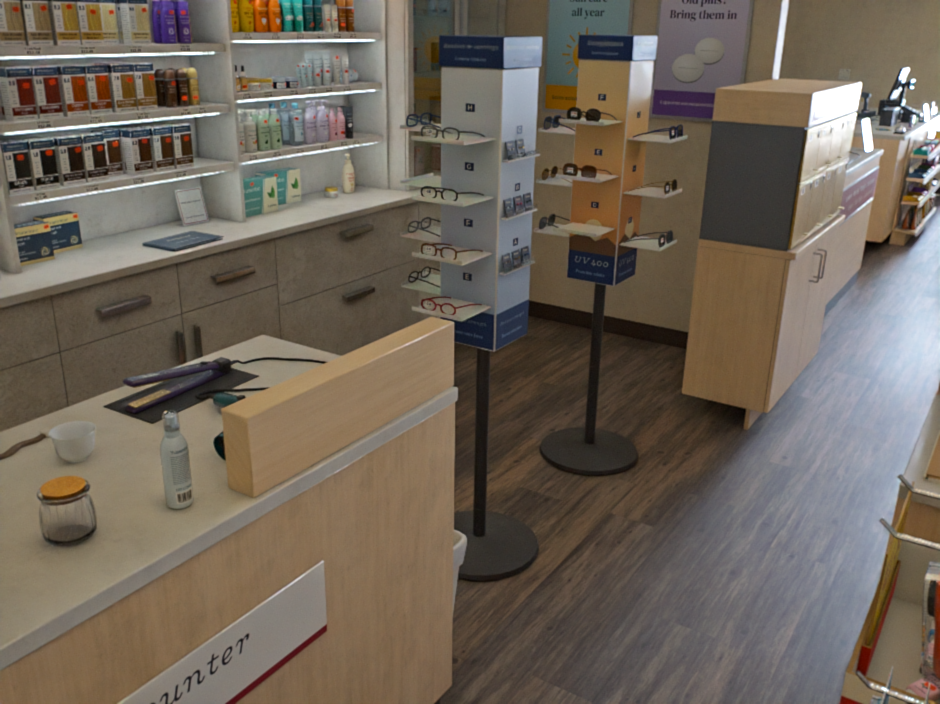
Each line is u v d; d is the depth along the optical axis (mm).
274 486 1515
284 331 3779
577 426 3909
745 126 3532
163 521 1406
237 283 3494
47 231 3050
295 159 4211
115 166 3248
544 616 2653
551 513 3212
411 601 1973
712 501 3311
